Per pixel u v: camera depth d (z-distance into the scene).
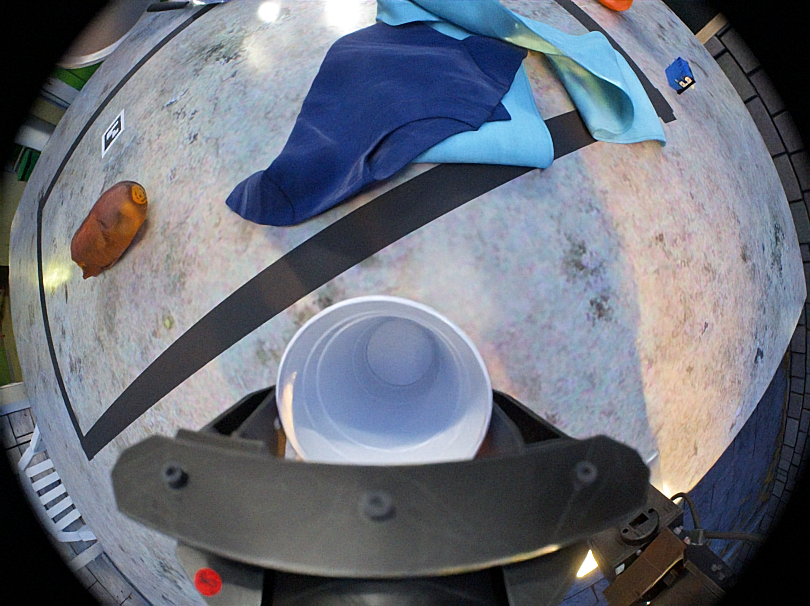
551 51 0.170
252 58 0.204
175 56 0.206
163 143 0.208
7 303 1.154
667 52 0.186
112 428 0.219
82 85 0.267
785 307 0.188
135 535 0.227
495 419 0.092
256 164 0.206
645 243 0.198
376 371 0.206
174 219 0.209
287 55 0.203
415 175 0.203
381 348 0.205
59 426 0.229
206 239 0.209
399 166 0.182
